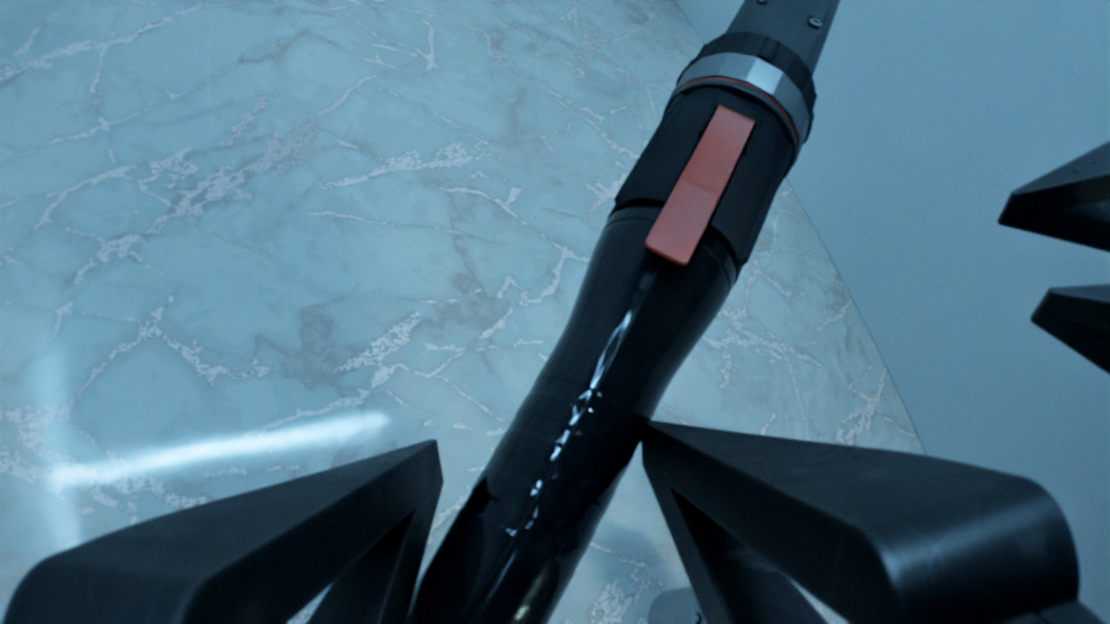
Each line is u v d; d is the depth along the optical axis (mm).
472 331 412
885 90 617
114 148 341
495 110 534
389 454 100
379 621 79
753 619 75
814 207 718
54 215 302
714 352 520
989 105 521
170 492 275
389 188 436
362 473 85
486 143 508
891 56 604
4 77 318
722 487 74
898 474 55
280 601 54
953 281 580
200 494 282
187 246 340
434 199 451
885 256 646
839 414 569
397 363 374
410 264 414
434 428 366
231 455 300
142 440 279
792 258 660
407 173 451
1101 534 454
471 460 367
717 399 495
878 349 664
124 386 286
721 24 799
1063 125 461
